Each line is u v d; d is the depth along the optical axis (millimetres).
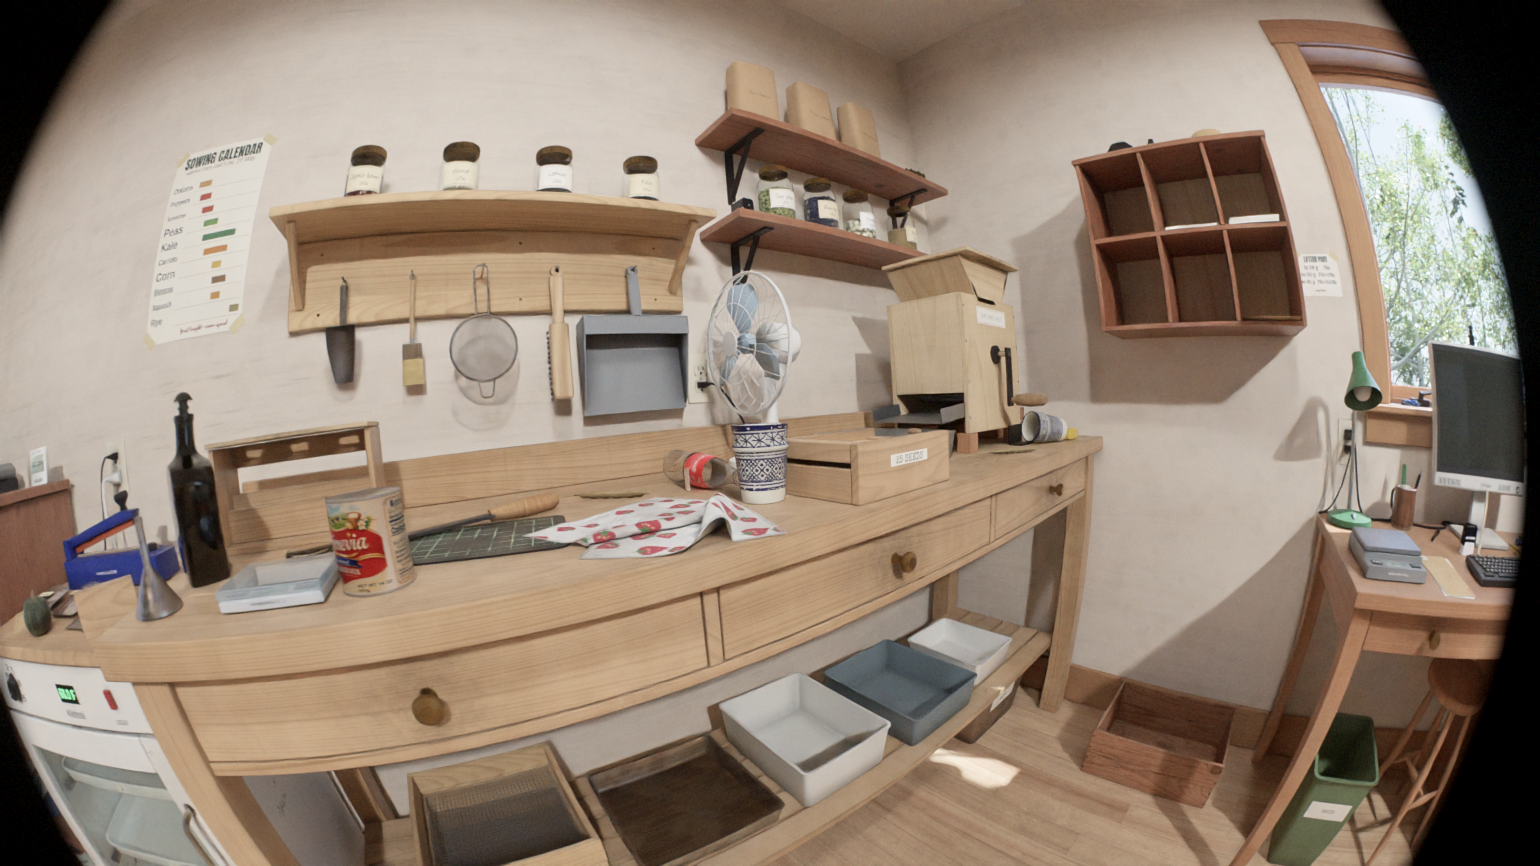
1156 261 961
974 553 806
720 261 1151
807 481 691
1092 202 956
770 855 680
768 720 1104
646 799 835
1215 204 685
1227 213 733
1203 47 573
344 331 683
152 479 442
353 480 582
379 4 564
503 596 365
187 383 493
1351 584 316
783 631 566
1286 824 326
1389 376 411
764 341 986
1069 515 1216
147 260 373
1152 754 785
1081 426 1260
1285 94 413
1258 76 464
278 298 607
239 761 219
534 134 864
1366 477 476
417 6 625
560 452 930
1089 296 1172
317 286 643
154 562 340
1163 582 1049
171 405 470
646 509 677
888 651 1304
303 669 260
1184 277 899
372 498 347
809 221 1188
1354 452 484
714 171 1122
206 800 170
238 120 444
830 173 1286
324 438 572
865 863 846
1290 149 485
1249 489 815
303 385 660
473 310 831
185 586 287
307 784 520
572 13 850
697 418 1145
